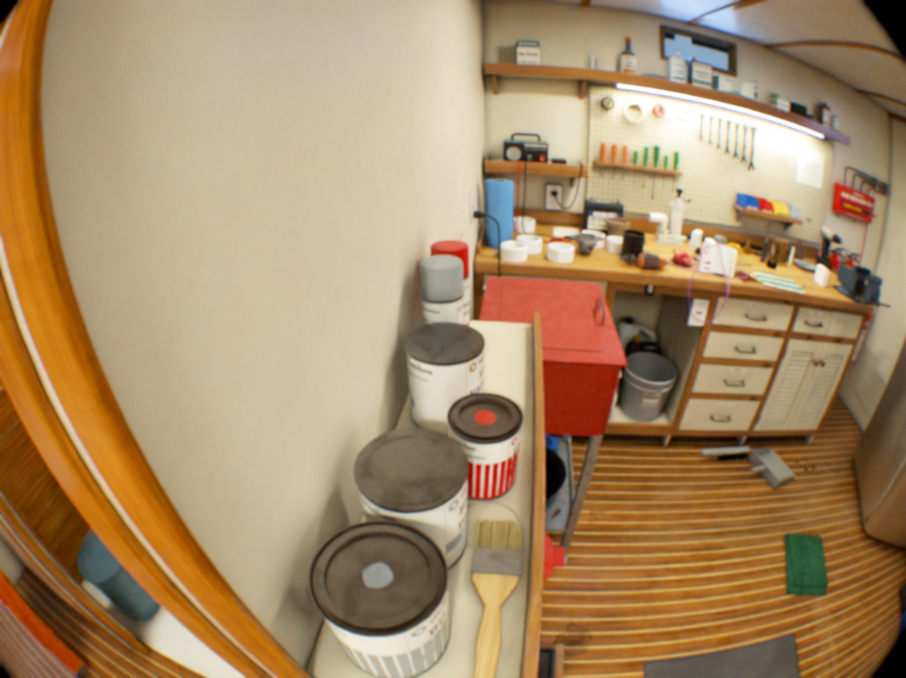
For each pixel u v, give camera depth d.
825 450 1.727
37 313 0.112
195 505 0.203
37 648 0.792
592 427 1.113
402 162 0.576
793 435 1.843
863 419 1.788
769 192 1.704
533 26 1.590
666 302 2.078
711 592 1.233
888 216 1.478
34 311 0.112
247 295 0.253
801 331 1.490
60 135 0.101
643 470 1.833
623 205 1.810
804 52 1.123
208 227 0.207
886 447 1.215
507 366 0.761
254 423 0.268
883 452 1.234
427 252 0.789
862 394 1.830
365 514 0.401
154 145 0.155
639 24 1.474
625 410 1.979
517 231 1.946
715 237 1.732
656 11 1.361
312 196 0.327
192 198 0.190
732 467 1.766
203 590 0.205
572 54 1.628
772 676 0.829
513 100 1.798
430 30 0.662
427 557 0.311
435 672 0.323
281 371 0.303
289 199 0.292
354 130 0.394
